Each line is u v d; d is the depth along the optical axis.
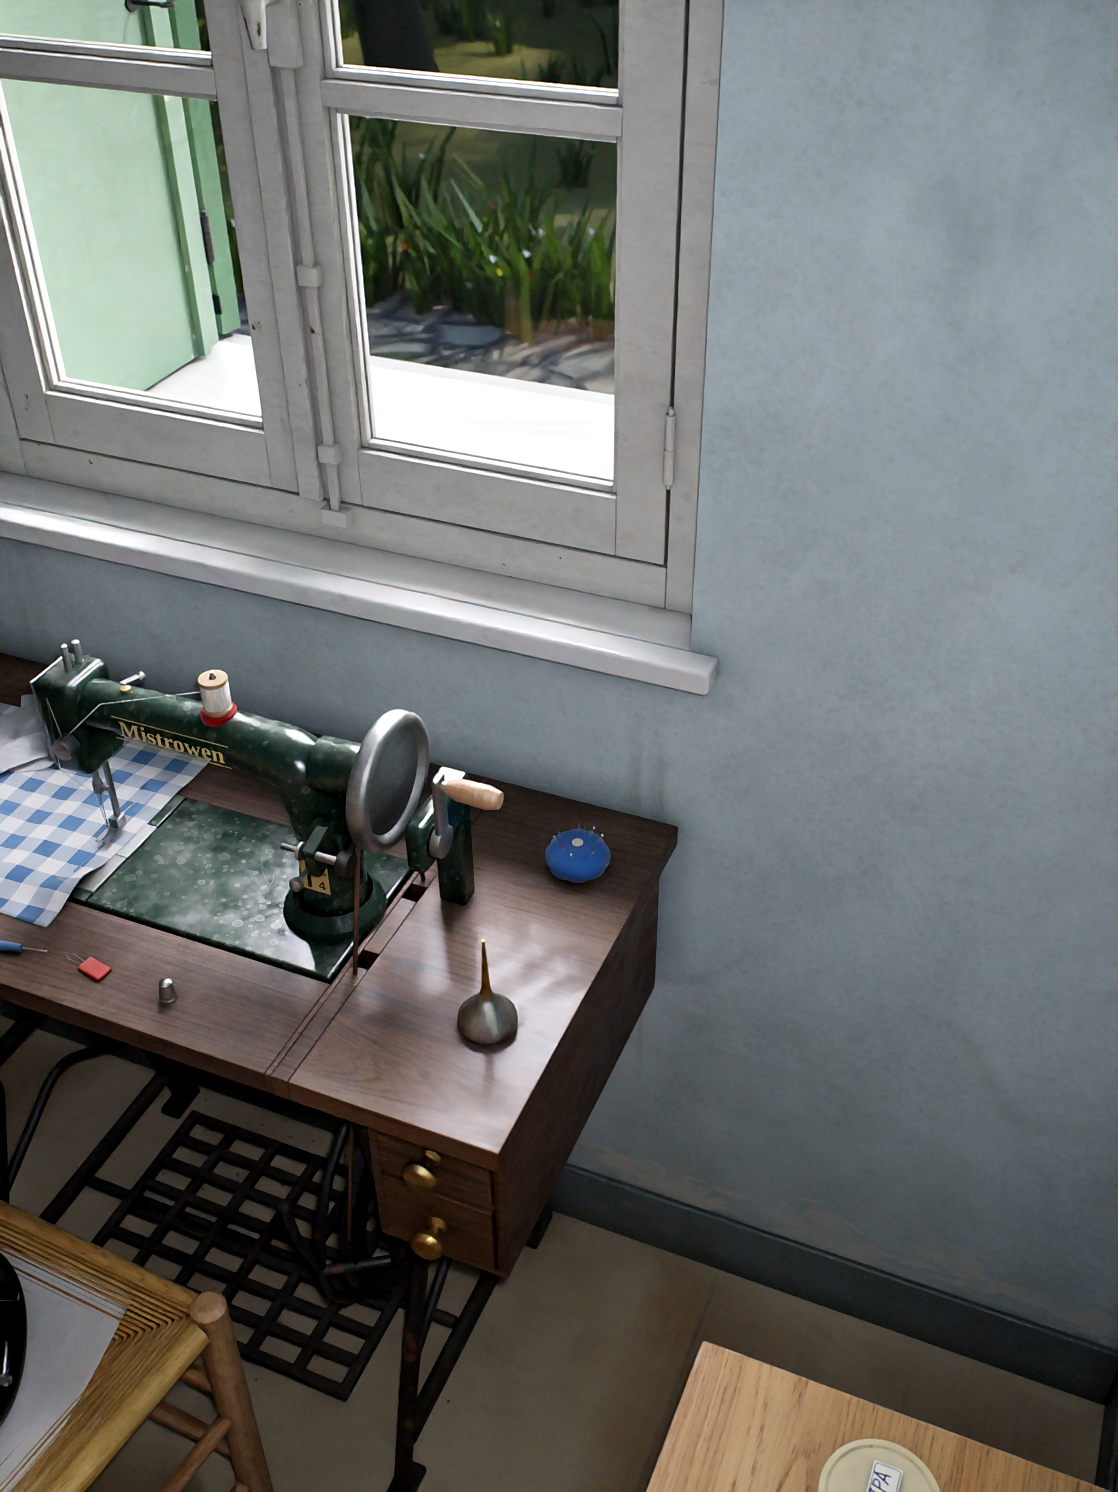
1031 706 1.339
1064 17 1.024
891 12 1.065
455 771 1.404
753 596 1.389
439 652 1.584
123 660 1.793
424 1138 1.270
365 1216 1.555
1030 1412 1.844
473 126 1.311
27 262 1.598
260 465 1.614
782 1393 1.217
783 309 1.221
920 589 1.317
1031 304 1.141
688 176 1.250
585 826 1.578
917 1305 1.882
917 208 1.134
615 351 1.380
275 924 1.458
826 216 1.164
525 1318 1.954
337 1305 1.858
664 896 1.658
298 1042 1.341
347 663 1.647
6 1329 1.421
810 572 1.351
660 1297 1.977
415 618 1.523
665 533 1.462
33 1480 1.335
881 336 1.201
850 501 1.295
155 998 1.386
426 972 1.409
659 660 1.438
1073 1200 1.676
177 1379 1.425
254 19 1.264
